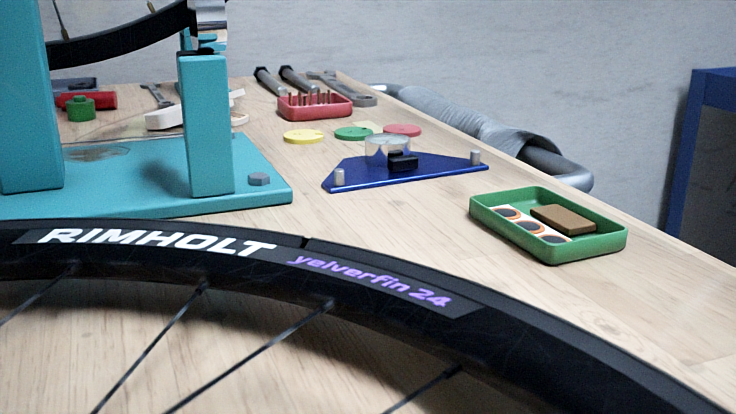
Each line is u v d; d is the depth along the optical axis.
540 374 0.237
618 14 1.199
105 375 0.293
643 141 1.318
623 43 1.223
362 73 1.064
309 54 1.023
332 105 0.717
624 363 0.241
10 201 0.456
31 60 0.444
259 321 0.335
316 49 1.024
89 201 0.457
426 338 0.268
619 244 0.408
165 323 0.333
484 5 1.100
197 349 0.312
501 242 0.425
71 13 0.890
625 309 0.347
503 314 0.270
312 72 0.949
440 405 0.275
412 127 0.671
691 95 1.271
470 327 0.263
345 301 0.292
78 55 0.510
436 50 1.096
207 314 0.342
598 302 0.354
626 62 1.240
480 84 1.146
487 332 0.260
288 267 0.312
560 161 0.627
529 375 0.239
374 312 0.284
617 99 1.261
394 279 0.298
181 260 0.326
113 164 0.533
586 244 0.397
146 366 0.299
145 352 0.274
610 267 0.393
